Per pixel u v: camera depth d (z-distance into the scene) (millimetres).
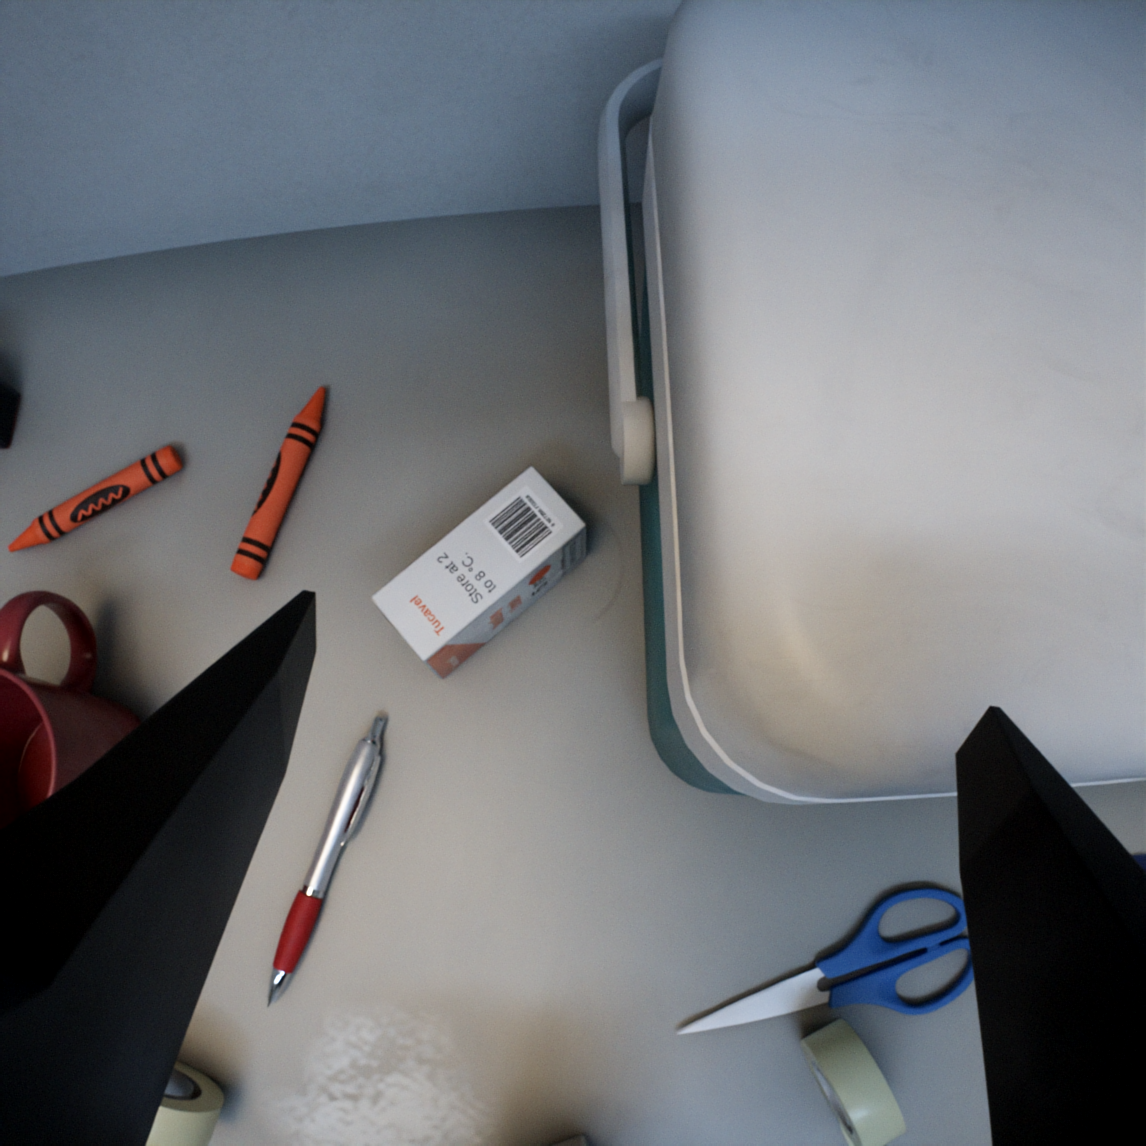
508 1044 384
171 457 442
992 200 199
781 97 207
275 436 458
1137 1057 76
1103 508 179
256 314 476
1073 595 175
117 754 80
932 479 182
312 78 380
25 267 486
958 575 177
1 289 488
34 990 58
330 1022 387
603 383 460
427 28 358
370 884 403
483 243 483
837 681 173
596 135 433
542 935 396
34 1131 60
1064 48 212
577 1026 385
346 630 432
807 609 176
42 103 367
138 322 478
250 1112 377
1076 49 212
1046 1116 87
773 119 205
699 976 389
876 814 405
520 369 464
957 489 181
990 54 211
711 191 203
